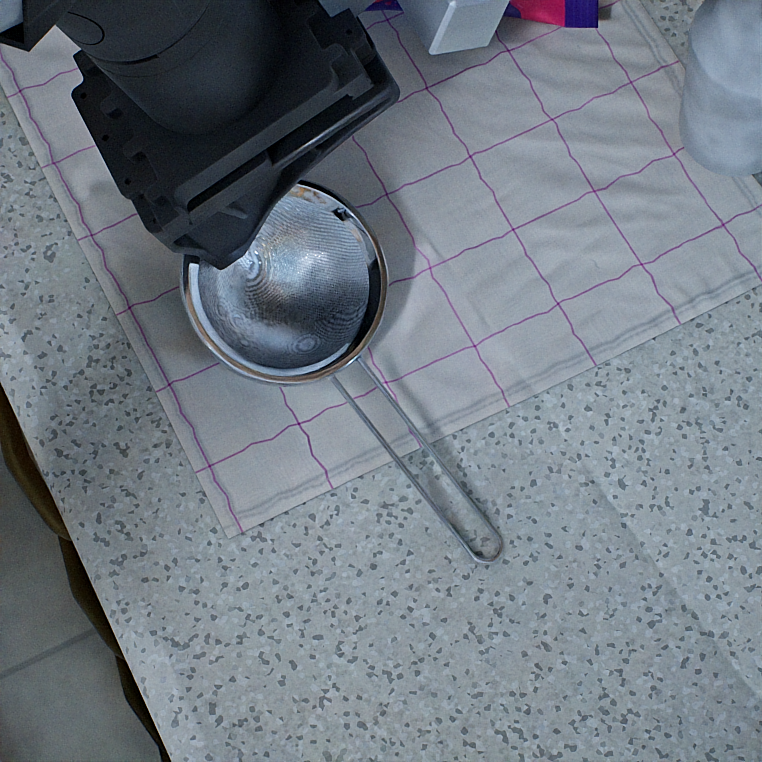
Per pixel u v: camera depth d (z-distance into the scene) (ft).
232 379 2.612
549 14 2.775
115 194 2.734
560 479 2.542
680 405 2.580
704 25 2.544
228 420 2.588
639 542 2.504
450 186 2.724
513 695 2.426
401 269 2.673
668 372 2.600
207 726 2.416
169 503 2.545
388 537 2.516
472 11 2.197
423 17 2.224
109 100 2.323
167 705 2.431
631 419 2.574
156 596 2.489
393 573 2.496
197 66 2.142
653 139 2.745
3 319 2.656
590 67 2.797
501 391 2.593
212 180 2.279
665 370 2.602
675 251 2.672
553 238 2.685
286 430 2.579
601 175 2.724
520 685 2.431
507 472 2.548
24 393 2.612
